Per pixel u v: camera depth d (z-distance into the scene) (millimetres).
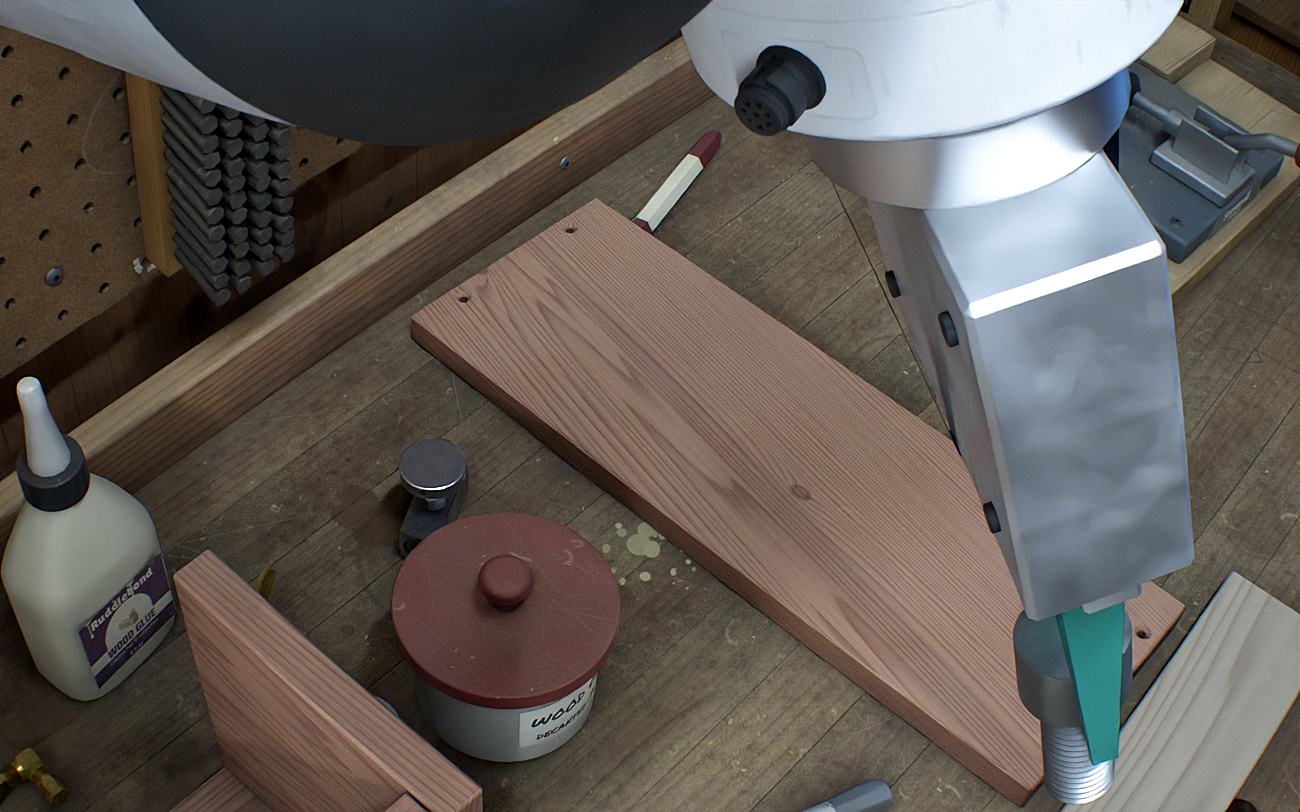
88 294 740
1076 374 262
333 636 743
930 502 802
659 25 161
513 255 898
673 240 943
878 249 952
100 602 668
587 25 151
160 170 703
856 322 910
